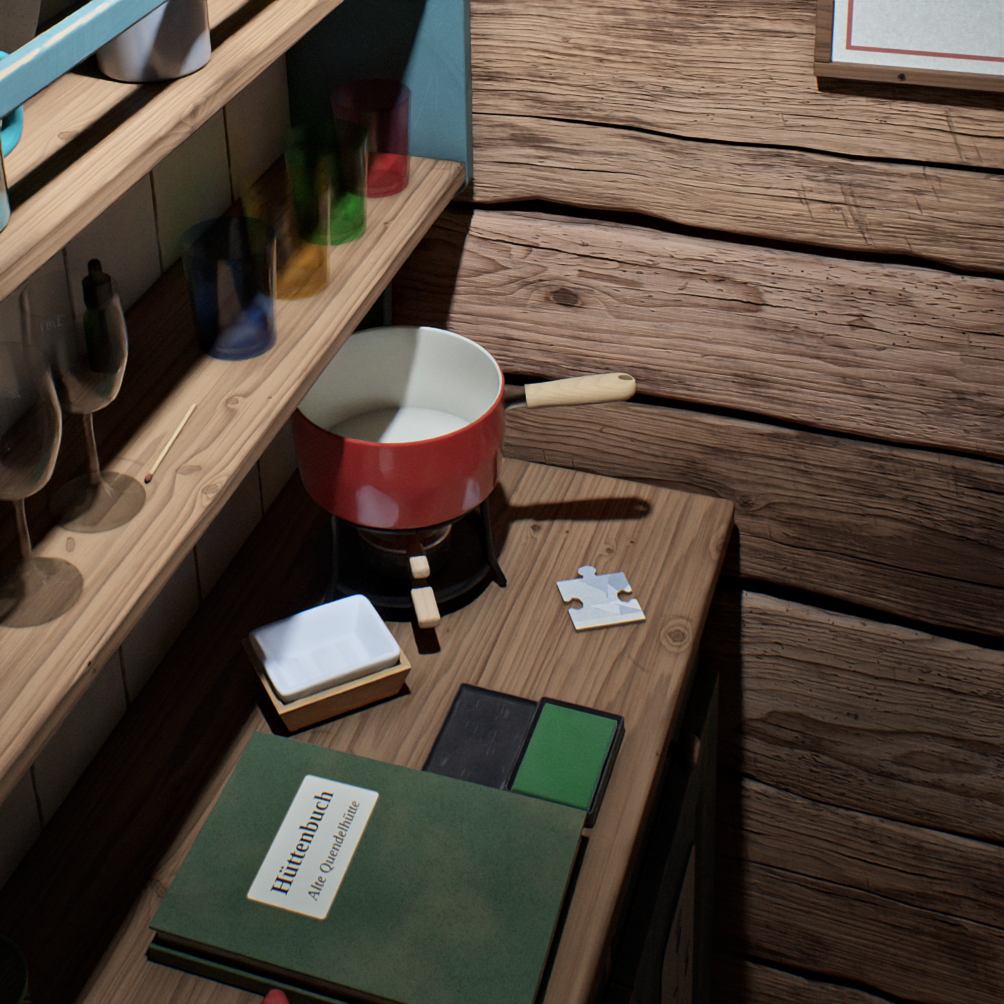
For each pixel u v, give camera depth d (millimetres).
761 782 1789
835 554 1646
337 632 1466
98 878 1270
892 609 1641
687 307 1605
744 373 1607
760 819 1798
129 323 1346
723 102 1512
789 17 1459
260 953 1164
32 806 1297
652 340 1633
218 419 1208
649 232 1607
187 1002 1165
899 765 1706
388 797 1287
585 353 1672
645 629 1482
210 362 1281
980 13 1381
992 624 1601
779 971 1877
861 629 1668
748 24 1476
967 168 1451
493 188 1648
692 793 1602
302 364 1269
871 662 1676
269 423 1202
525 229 1649
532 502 1664
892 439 1572
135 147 990
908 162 1470
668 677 1425
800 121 1490
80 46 912
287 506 1686
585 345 1669
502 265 1674
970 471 1551
